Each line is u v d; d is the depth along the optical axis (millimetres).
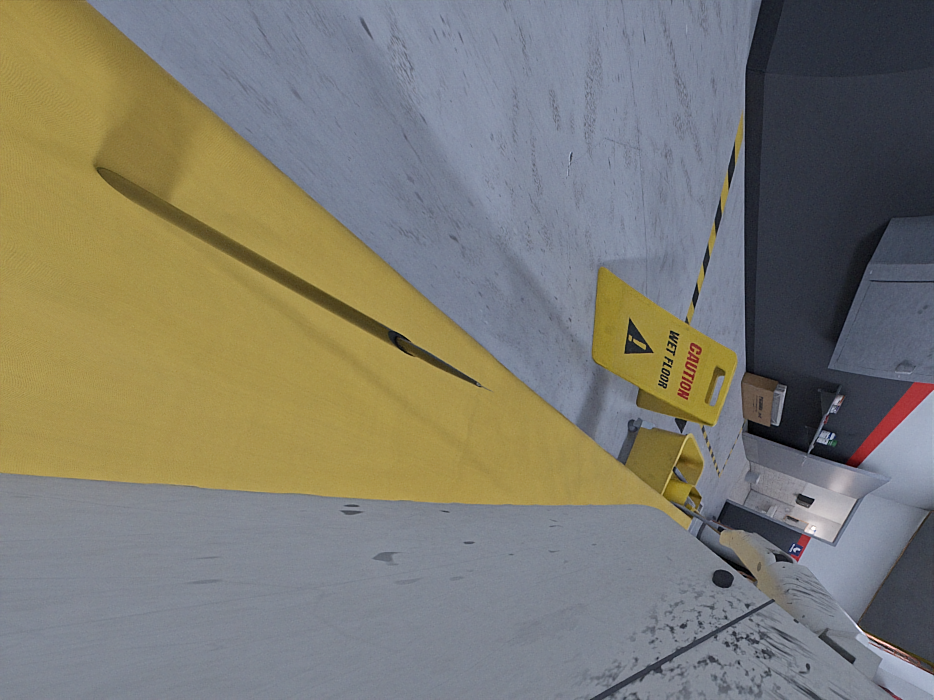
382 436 206
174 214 146
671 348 1028
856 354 1781
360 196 650
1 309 150
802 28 1309
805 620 54
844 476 3071
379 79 654
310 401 186
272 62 594
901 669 1234
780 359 2210
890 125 1287
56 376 157
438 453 228
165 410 168
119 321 158
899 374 1797
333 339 184
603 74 920
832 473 3127
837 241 1539
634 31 970
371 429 202
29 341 153
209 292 165
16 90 145
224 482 182
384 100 659
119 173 153
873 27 1250
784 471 3769
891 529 3490
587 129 906
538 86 814
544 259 872
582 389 1084
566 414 1065
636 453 1343
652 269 1192
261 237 168
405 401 207
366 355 192
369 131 650
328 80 623
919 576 4861
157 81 154
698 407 1073
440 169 710
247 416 178
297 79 606
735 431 2969
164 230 158
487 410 241
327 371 186
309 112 614
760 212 1592
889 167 1343
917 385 1972
